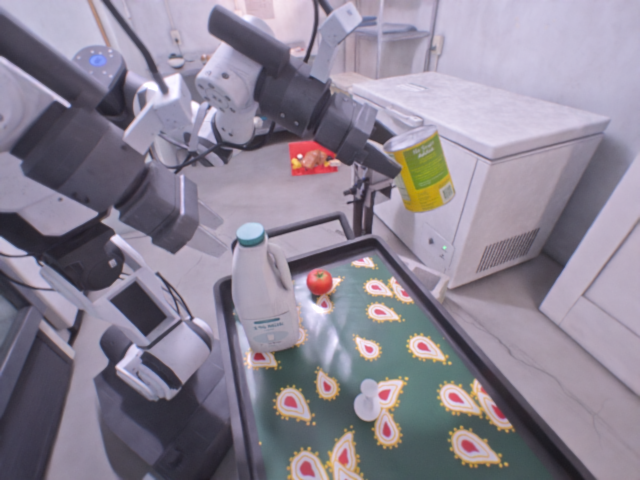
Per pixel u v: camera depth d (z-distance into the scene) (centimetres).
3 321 117.8
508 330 149.8
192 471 95.8
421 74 218.4
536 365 135.4
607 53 137.3
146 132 30.2
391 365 52.9
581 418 118.2
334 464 42.2
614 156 144.7
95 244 71.1
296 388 50.6
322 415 47.2
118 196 30.0
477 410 46.7
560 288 143.2
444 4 212.9
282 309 49.8
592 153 142.0
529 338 145.8
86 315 170.8
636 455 108.3
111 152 28.8
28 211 54.3
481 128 130.6
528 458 41.7
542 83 166.3
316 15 37.6
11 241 57.3
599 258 123.9
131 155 30.3
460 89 181.4
